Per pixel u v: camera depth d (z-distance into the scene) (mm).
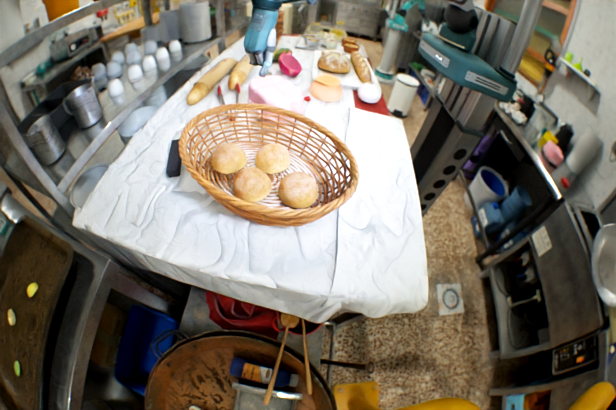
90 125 483
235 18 1473
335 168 485
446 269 1235
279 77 699
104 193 434
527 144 907
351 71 953
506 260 1075
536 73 1326
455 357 837
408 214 465
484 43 511
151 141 573
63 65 1233
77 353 188
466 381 714
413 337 954
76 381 153
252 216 390
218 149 491
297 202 438
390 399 721
